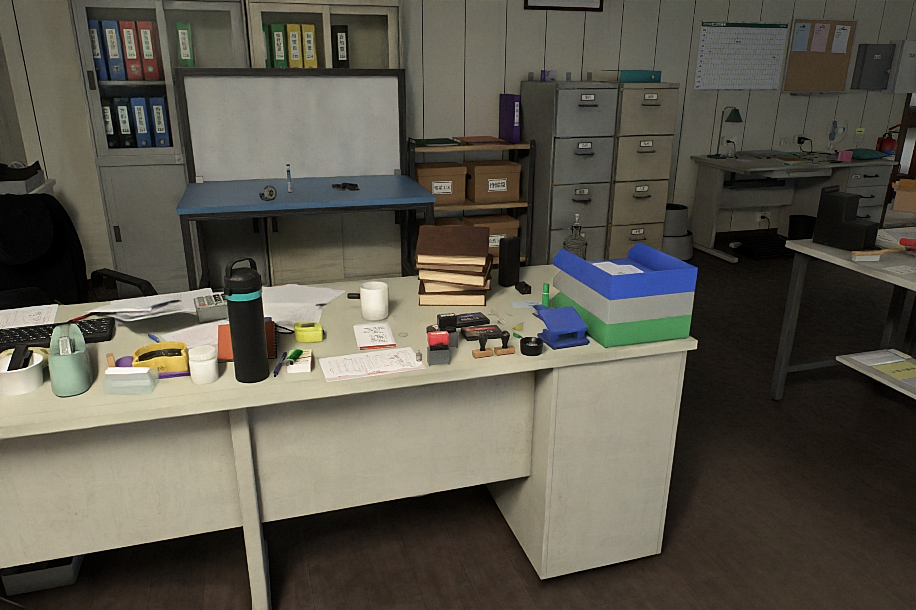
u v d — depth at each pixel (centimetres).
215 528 173.9
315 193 372.8
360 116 421.3
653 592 198.1
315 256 446.2
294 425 171.0
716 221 539.9
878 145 601.0
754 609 192.1
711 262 527.4
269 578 198.3
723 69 538.1
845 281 483.3
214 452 167.1
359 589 198.5
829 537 221.6
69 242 264.2
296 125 412.6
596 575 204.5
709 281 481.4
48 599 194.1
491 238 488.1
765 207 594.2
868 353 315.8
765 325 401.0
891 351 316.2
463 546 216.4
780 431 285.4
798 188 576.1
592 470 190.5
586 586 200.2
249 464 166.5
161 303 198.3
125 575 203.3
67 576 198.4
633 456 193.3
